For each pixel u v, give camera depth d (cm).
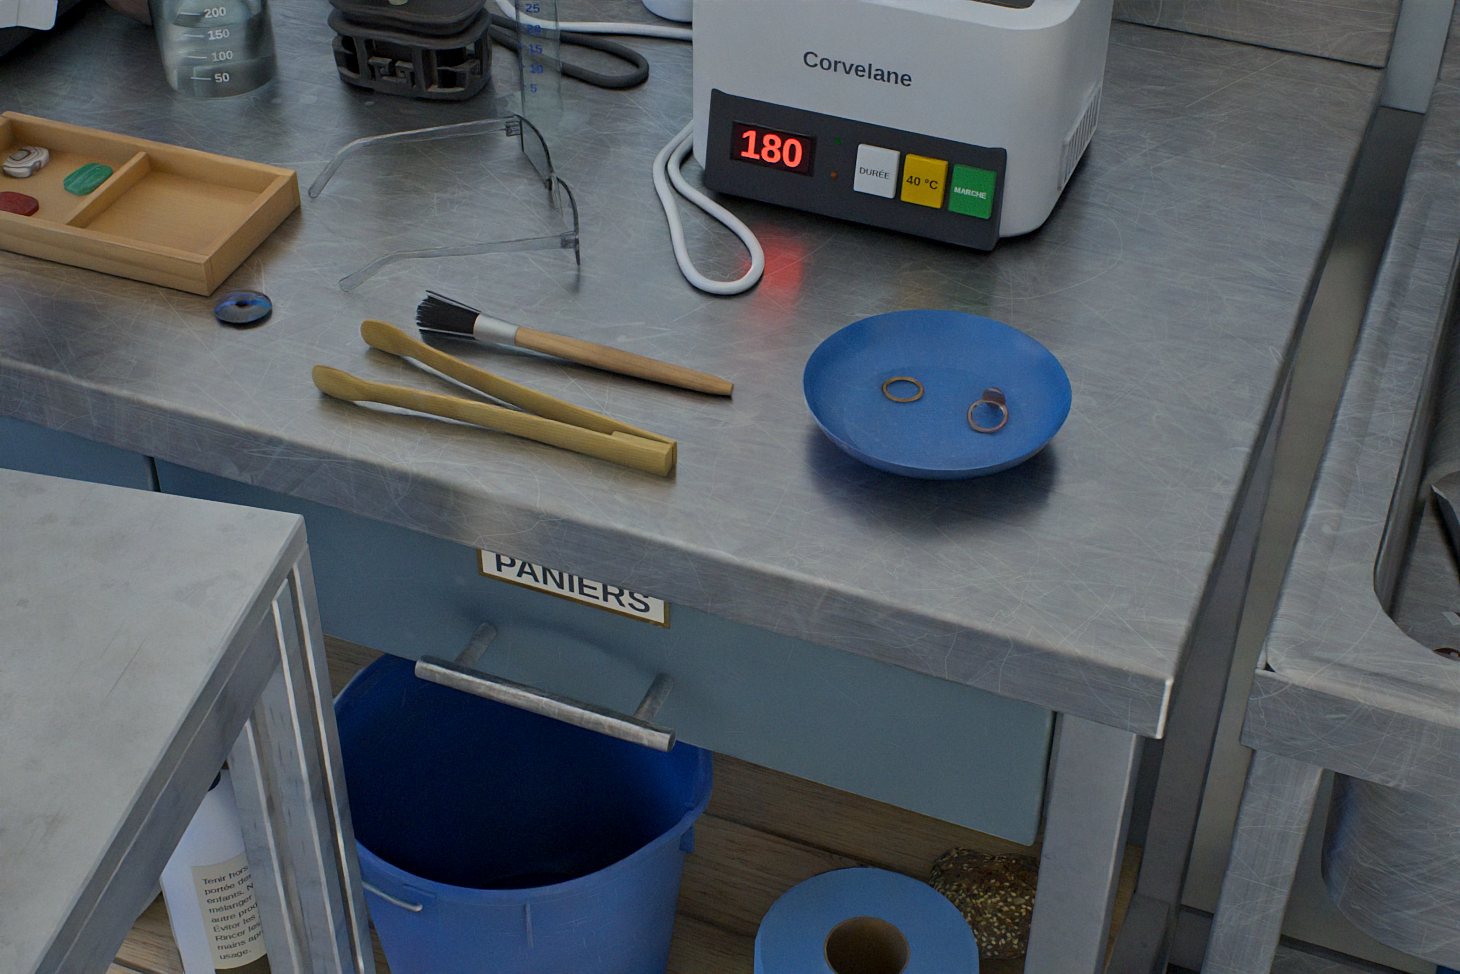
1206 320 111.5
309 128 126.4
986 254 116.3
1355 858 103.4
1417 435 109.4
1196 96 130.1
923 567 96.2
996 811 104.2
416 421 104.4
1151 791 180.4
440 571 109.5
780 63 114.4
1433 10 131.1
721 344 109.5
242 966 162.7
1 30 130.9
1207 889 184.8
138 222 117.0
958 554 96.9
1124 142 125.7
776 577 96.2
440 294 109.4
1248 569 153.5
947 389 106.0
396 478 102.0
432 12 125.8
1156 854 174.2
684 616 104.5
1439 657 92.0
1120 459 102.4
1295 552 97.2
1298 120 127.9
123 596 89.7
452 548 108.1
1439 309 112.6
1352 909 105.5
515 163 123.4
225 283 113.6
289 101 128.9
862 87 113.3
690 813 146.5
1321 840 176.3
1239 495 100.9
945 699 101.0
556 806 172.0
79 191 119.0
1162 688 91.3
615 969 153.0
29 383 108.4
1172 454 102.7
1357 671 91.1
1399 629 93.3
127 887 81.8
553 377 107.2
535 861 175.3
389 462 101.9
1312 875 179.0
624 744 165.6
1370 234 142.0
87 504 94.4
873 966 150.8
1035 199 115.0
